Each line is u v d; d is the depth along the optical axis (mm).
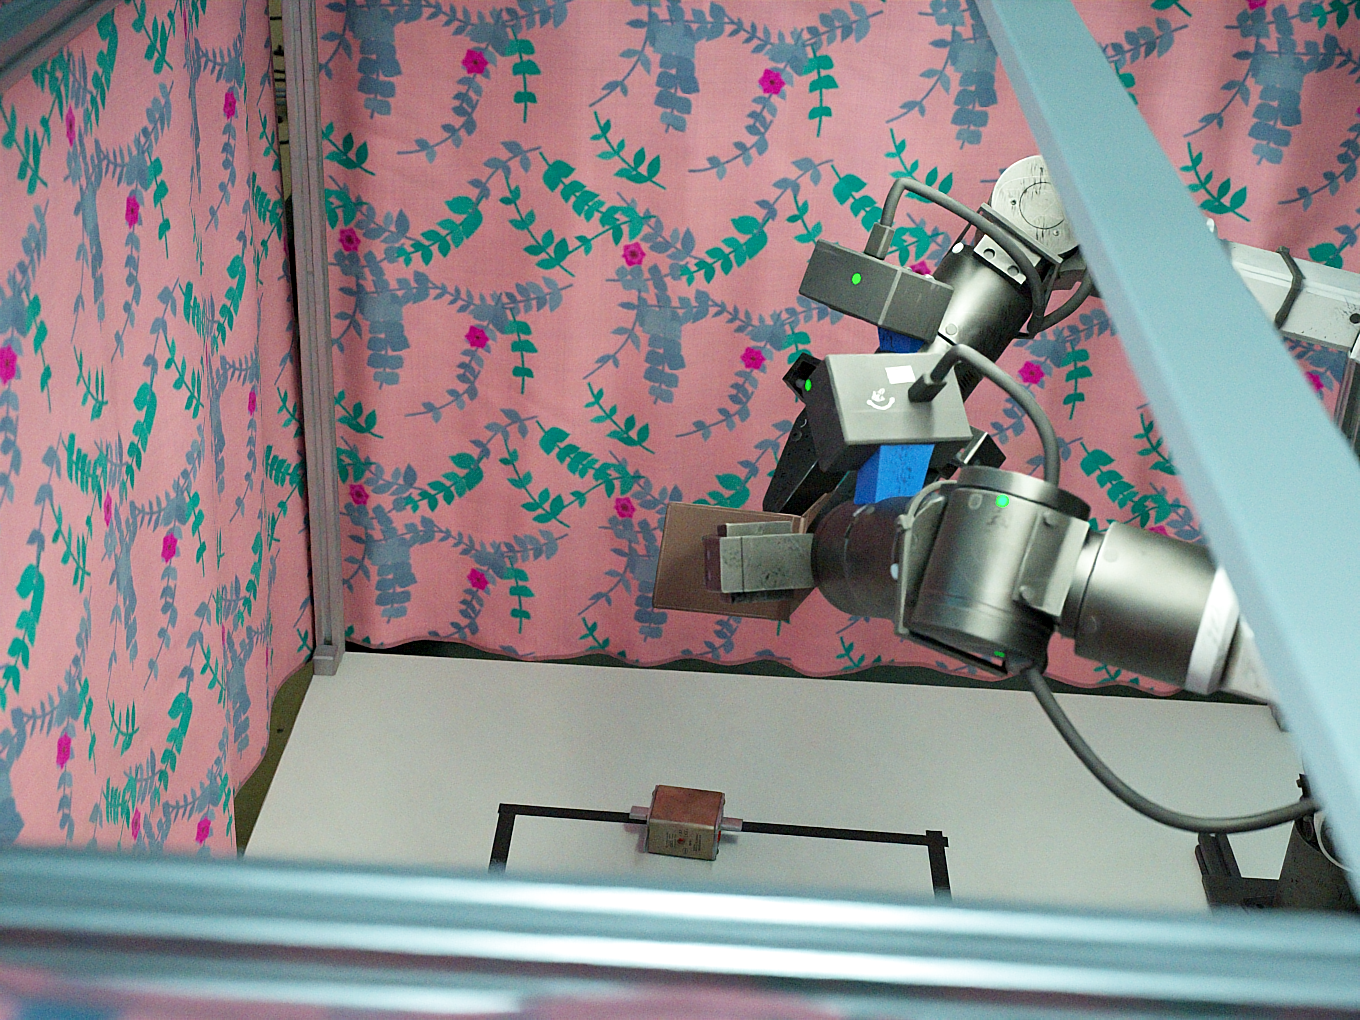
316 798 1394
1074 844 1386
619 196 1399
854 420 862
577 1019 292
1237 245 1072
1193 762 1485
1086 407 1470
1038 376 1446
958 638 796
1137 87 1346
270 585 1465
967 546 778
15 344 871
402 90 1361
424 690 1526
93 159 985
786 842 1373
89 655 999
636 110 1369
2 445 868
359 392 1473
